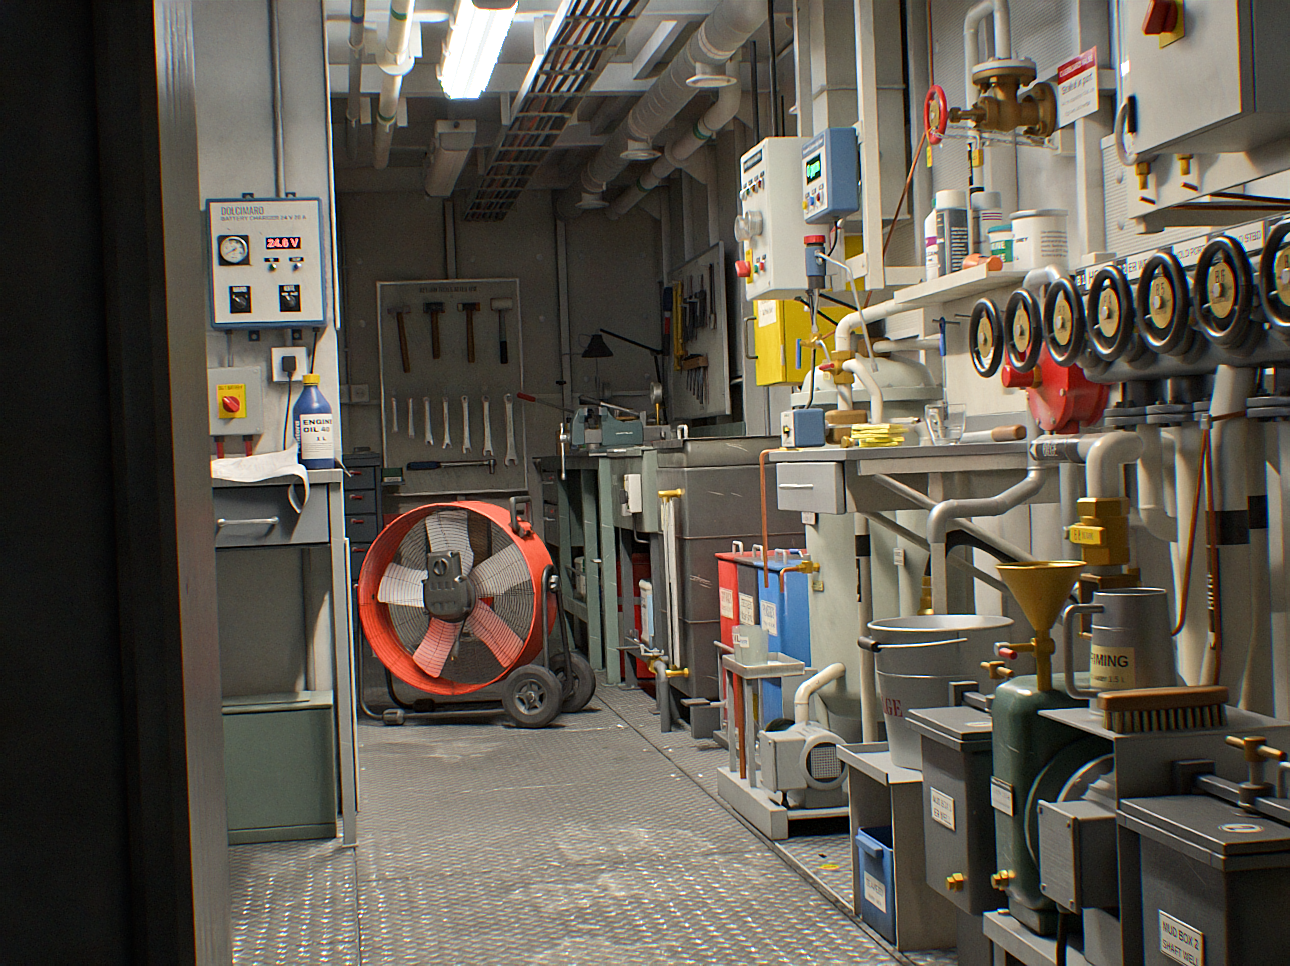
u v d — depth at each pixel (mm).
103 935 244
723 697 5603
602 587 7641
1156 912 2189
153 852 245
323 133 4653
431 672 6294
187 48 305
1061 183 4128
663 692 5801
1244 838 2007
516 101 6167
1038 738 2621
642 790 4816
